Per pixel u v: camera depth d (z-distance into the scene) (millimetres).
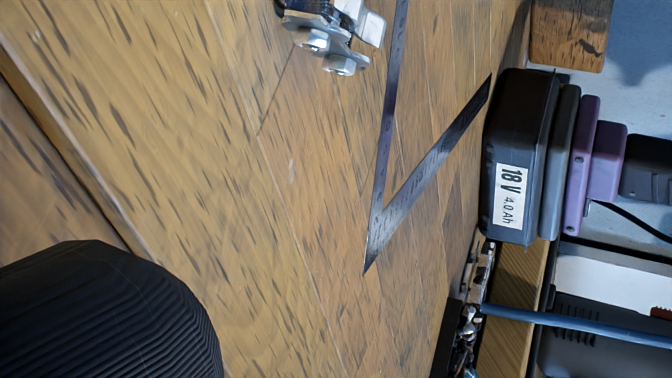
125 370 74
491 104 724
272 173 264
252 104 240
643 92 978
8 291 76
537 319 838
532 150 689
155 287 81
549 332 941
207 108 213
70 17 155
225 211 235
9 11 141
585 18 873
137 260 84
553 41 913
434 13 447
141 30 178
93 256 83
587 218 1226
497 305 844
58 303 75
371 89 355
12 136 147
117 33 170
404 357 535
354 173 354
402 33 388
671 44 905
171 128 198
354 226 367
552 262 928
